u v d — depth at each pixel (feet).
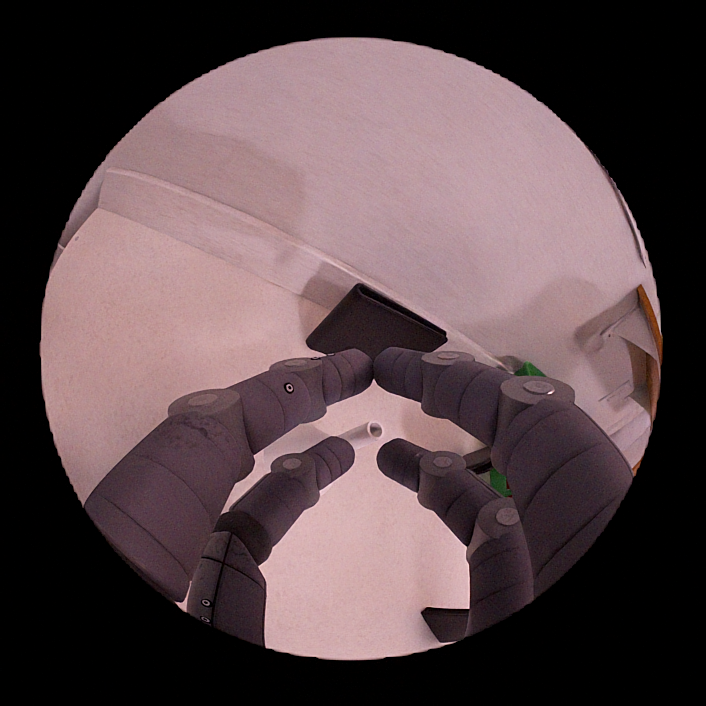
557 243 0.791
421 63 0.402
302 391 0.306
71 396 0.441
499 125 0.522
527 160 0.587
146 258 0.752
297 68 0.439
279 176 0.729
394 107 0.543
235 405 0.225
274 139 0.631
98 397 0.503
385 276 1.015
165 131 0.536
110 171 0.549
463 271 0.961
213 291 0.857
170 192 0.699
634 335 0.895
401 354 0.373
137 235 0.759
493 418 0.218
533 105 0.399
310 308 1.060
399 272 0.995
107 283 0.631
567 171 0.560
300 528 0.654
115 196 0.655
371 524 0.766
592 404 1.744
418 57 0.381
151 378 0.623
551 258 0.847
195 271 0.848
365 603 0.600
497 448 0.212
